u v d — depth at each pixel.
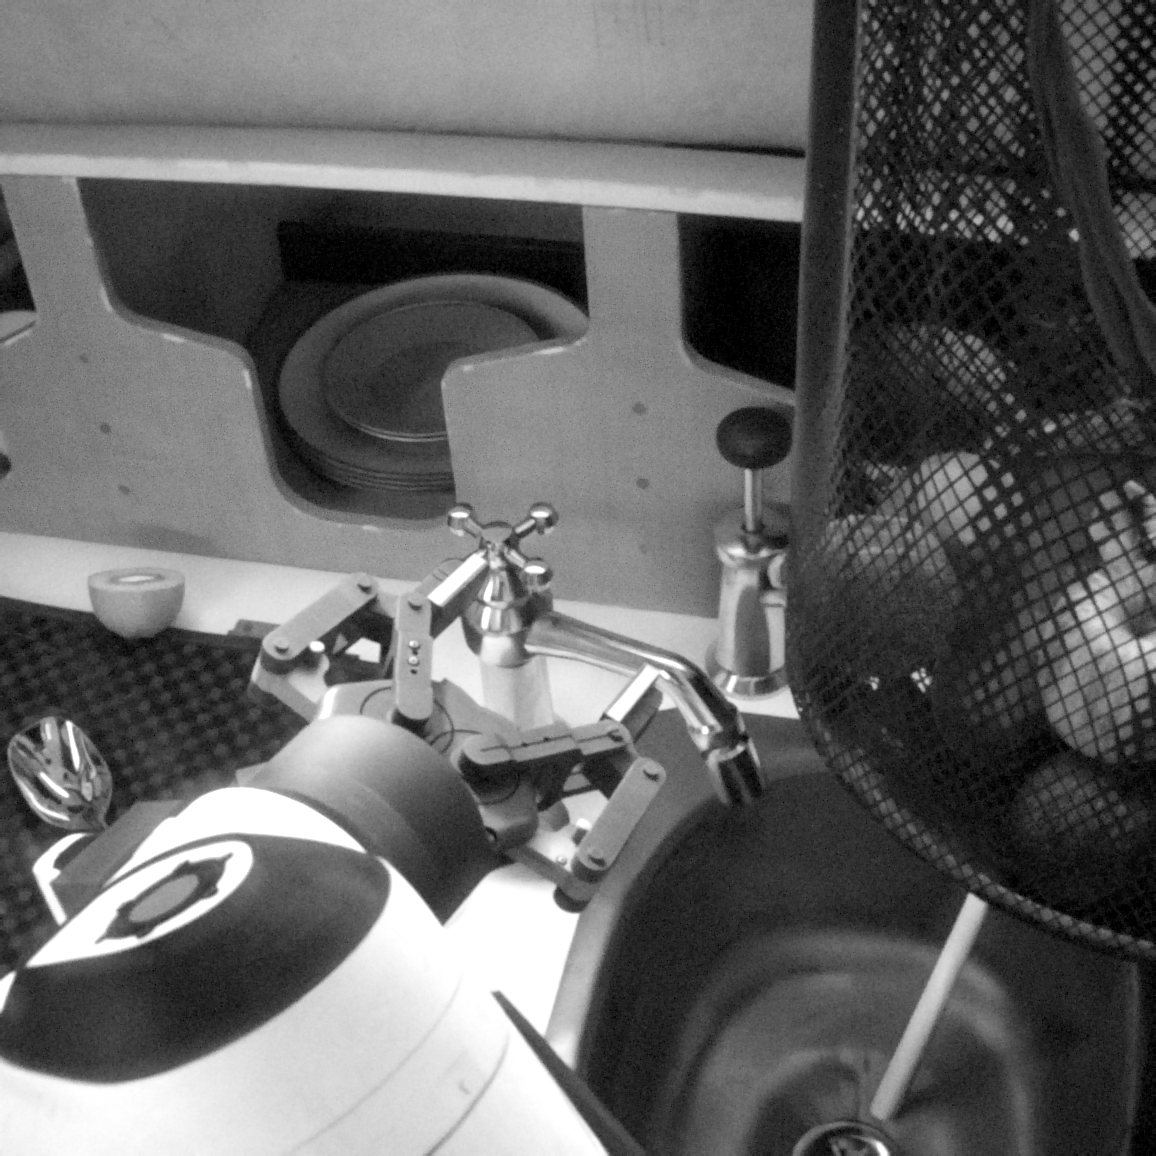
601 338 0.924
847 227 0.569
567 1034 0.857
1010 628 0.757
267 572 1.102
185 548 1.114
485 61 0.851
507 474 1.007
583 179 0.861
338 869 0.392
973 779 0.786
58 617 1.079
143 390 1.025
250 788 0.533
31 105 0.931
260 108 0.903
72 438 1.067
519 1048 0.405
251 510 1.076
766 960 1.042
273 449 1.151
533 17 0.823
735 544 0.942
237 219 1.190
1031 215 0.508
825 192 0.579
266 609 1.079
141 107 0.917
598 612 1.061
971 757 0.610
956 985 1.025
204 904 0.382
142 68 0.894
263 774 0.541
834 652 0.710
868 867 1.023
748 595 0.959
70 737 0.980
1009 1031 1.000
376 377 1.159
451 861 0.541
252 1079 0.356
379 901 0.386
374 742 0.546
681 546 1.016
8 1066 0.399
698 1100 0.988
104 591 1.025
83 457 1.077
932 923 1.030
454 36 0.841
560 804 0.911
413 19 0.837
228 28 0.861
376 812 0.525
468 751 0.581
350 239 1.249
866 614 0.623
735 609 0.970
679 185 0.852
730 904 1.018
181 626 1.073
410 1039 0.373
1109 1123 0.842
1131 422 0.520
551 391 0.957
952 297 1.080
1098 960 0.916
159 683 1.035
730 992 1.031
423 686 0.598
